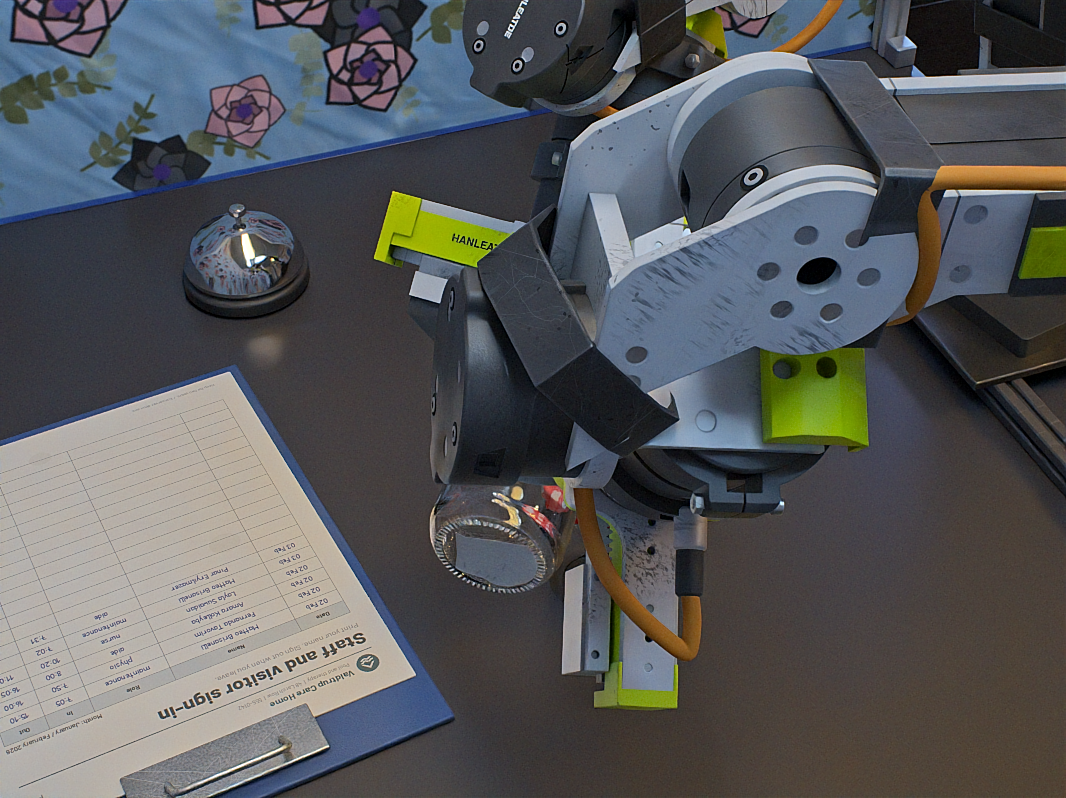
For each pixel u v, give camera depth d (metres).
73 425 1.036
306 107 1.234
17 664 0.895
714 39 0.757
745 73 0.472
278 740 0.853
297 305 1.133
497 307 0.467
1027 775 0.844
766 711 0.875
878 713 0.874
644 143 0.491
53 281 1.155
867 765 0.850
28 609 0.924
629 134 0.488
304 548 0.957
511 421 0.473
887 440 1.030
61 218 1.211
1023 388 1.034
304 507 0.982
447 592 0.939
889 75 1.351
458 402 0.477
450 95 1.272
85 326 1.118
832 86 0.464
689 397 0.490
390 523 0.979
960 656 0.902
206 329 1.115
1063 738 0.861
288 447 1.028
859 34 1.374
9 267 1.167
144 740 0.857
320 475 1.010
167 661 0.896
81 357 1.094
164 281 1.154
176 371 1.083
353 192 1.233
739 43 1.337
